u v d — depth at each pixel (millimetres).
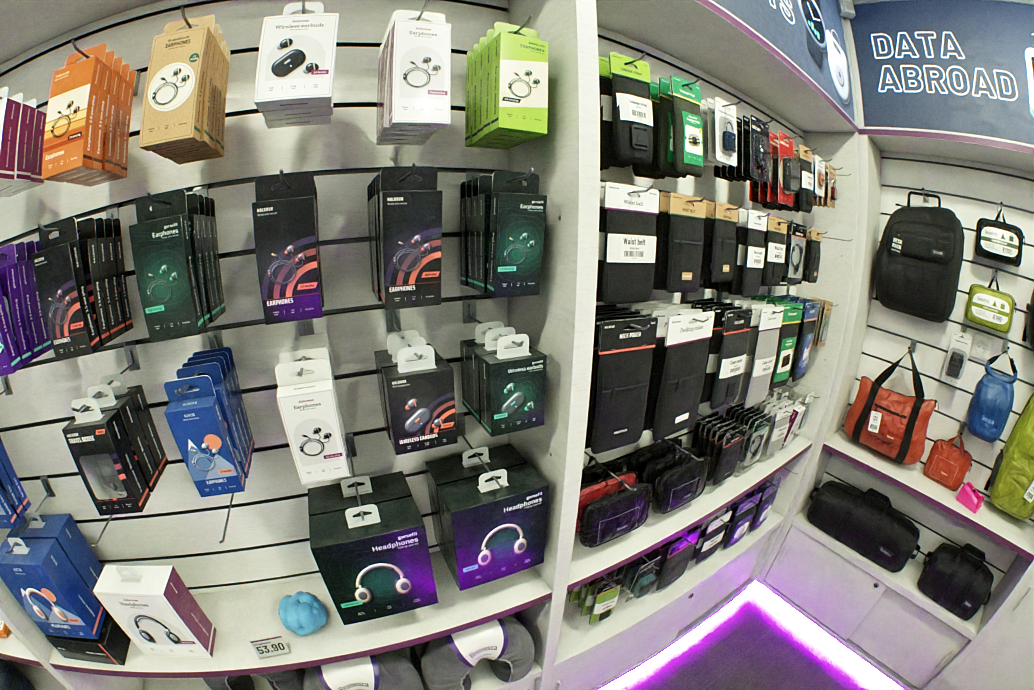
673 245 658
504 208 491
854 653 997
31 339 277
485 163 643
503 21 559
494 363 539
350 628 620
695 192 876
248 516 630
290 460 644
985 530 562
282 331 580
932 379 915
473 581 648
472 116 523
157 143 273
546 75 446
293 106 353
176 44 236
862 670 915
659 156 620
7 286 222
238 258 513
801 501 1326
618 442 745
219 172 456
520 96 444
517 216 504
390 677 633
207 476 422
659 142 611
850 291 1056
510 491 631
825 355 1171
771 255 816
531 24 502
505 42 408
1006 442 594
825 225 1080
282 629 584
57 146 200
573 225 519
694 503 994
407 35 361
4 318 217
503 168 660
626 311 742
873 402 1077
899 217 879
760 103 901
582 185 493
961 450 759
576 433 619
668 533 891
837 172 978
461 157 622
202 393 404
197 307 374
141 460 392
